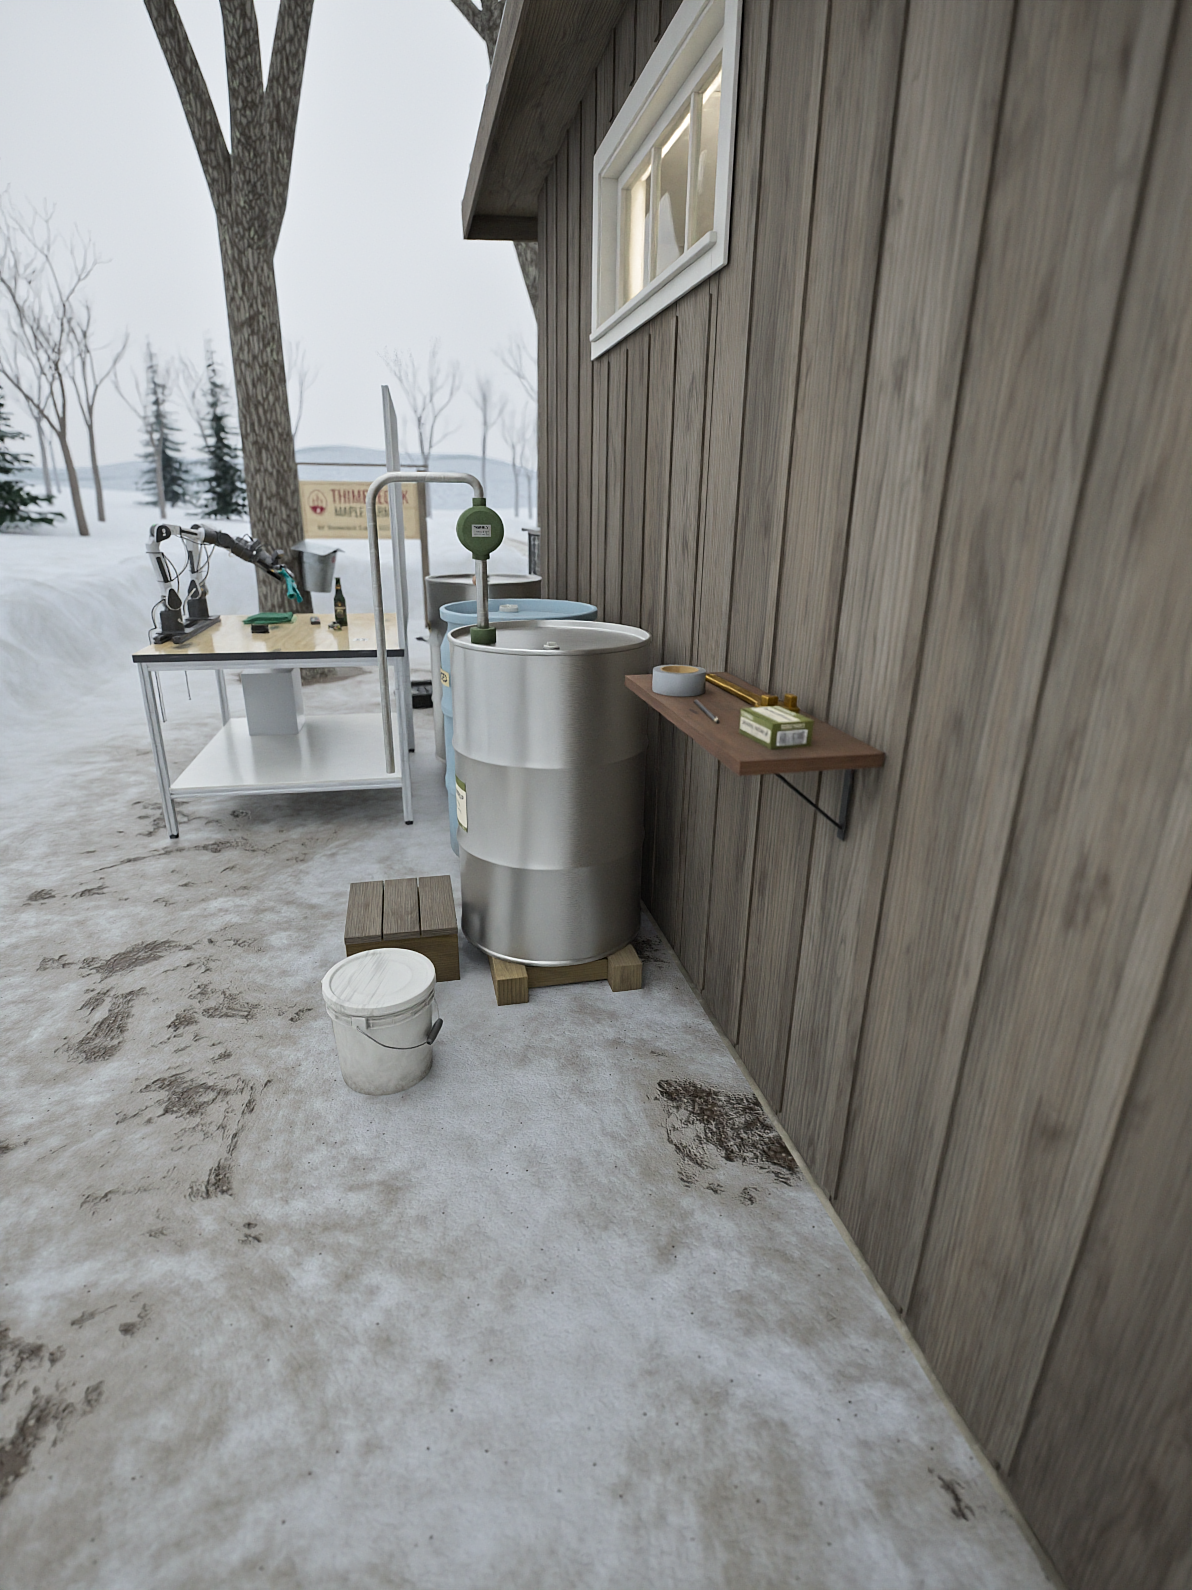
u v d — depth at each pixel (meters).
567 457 3.635
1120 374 0.858
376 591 2.131
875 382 1.296
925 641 1.217
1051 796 0.994
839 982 1.540
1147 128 0.798
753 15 1.613
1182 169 0.773
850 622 1.419
